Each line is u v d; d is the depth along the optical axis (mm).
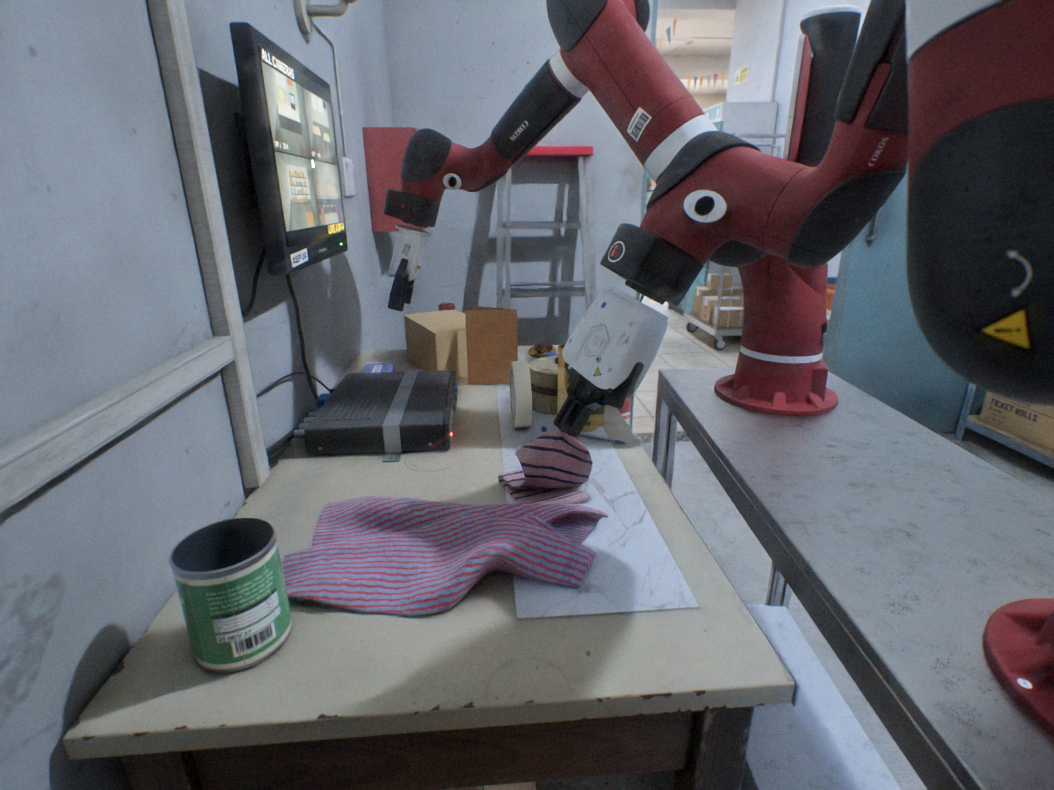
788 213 496
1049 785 341
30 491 355
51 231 406
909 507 645
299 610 506
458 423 922
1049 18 211
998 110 227
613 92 772
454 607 508
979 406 2625
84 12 448
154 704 412
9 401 365
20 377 374
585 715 419
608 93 779
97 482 444
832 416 912
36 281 390
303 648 463
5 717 354
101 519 448
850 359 2490
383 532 611
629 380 603
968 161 241
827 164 467
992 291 244
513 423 891
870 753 887
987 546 572
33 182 391
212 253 613
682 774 513
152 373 503
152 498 516
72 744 389
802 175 496
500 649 460
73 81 433
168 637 476
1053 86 214
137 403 467
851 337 2455
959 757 359
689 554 580
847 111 443
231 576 414
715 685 424
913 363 2522
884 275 2372
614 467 763
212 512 627
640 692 419
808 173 492
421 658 452
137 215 508
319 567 538
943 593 506
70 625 411
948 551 565
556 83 984
